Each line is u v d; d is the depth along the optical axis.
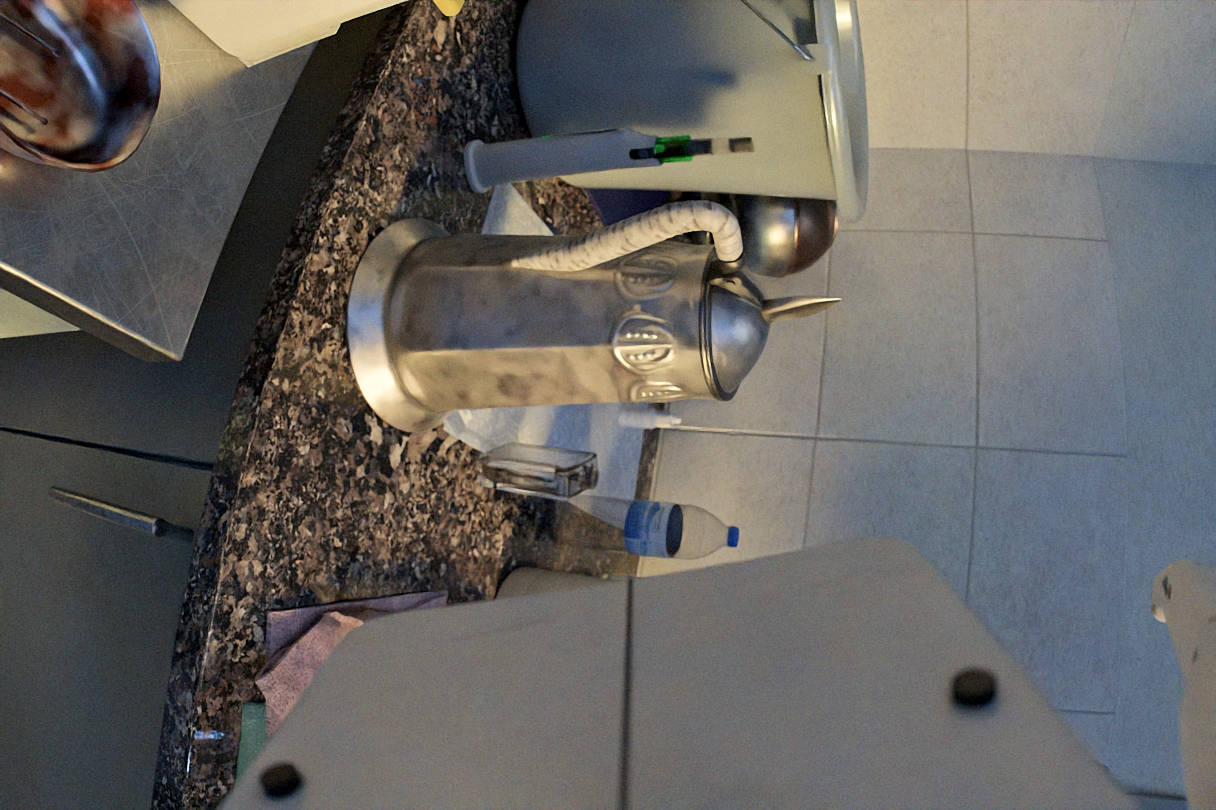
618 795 0.056
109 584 0.443
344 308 0.427
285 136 0.527
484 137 0.550
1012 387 0.817
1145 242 0.800
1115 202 0.832
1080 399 0.778
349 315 0.428
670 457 0.956
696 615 0.085
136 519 0.383
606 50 0.521
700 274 0.374
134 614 0.422
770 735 0.060
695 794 0.055
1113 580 0.701
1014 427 0.802
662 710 0.068
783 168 0.536
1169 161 0.812
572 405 0.710
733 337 0.377
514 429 0.621
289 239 0.410
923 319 0.887
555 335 0.398
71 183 0.251
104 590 0.444
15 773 0.431
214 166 0.325
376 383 0.445
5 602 0.502
